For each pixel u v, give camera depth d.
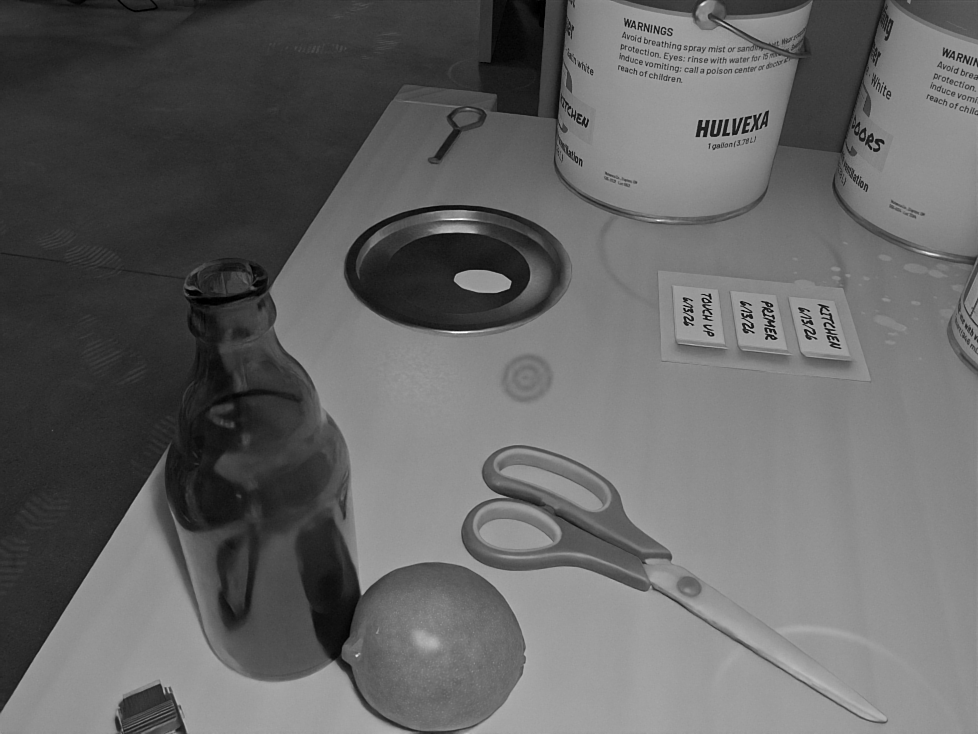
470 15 3.544
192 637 0.396
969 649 0.403
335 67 3.115
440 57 3.211
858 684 0.389
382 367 0.538
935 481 0.482
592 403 0.520
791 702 0.382
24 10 3.463
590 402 0.521
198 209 2.382
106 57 3.129
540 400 0.521
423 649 0.330
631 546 0.430
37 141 2.645
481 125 0.782
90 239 2.259
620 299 0.598
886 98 0.630
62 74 3.012
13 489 1.632
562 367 0.543
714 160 0.640
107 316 2.025
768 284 0.616
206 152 2.621
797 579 0.431
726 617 0.404
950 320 0.587
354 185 0.699
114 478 1.662
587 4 0.614
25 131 2.692
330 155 2.630
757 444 0.499
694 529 0.452
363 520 0.449
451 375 0.534
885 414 0.521
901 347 0.570
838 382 0.542
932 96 0.597
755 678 0.390
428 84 3.031
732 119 0.622
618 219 0.674
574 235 0.655
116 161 2.566
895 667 0.396
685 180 0.648
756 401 0.526
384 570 0.427
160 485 0.462
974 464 0.493
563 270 0.605
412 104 0.812
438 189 0.699
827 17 0.893
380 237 0.639
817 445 0.500
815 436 0.506
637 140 0.637
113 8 3.497
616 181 0.663
